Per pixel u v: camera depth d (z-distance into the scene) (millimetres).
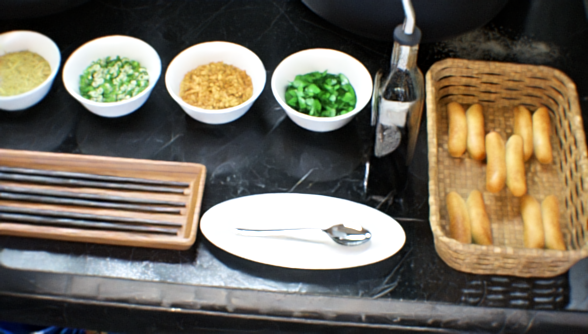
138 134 1050
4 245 949
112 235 934
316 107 1041
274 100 1088
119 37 1076
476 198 972
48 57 1076
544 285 933
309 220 973
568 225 967
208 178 1012
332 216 977
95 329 1011
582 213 993
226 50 1075
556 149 1044
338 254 947
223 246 935
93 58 1077
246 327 980
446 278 937
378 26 1118
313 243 955
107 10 1183
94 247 951
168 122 1062
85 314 988
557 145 1036
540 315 923
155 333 1005
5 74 1058
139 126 1058
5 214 956
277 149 1040
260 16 1180
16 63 1067
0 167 996
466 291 927
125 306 968
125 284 935
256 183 1009
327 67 1076
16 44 1085
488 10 1131
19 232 944
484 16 1137
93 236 935
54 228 938
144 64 1076
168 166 995
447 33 1130
